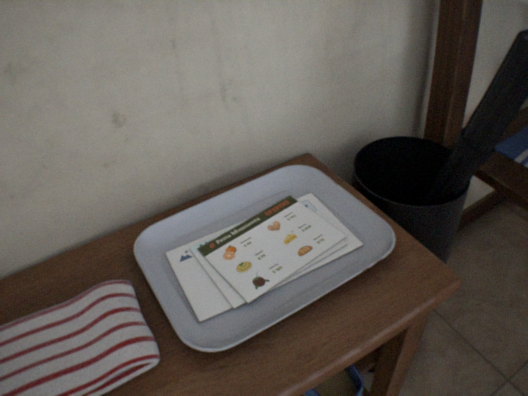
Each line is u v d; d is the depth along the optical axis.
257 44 0.512
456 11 0.557
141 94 0.470
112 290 0.419
